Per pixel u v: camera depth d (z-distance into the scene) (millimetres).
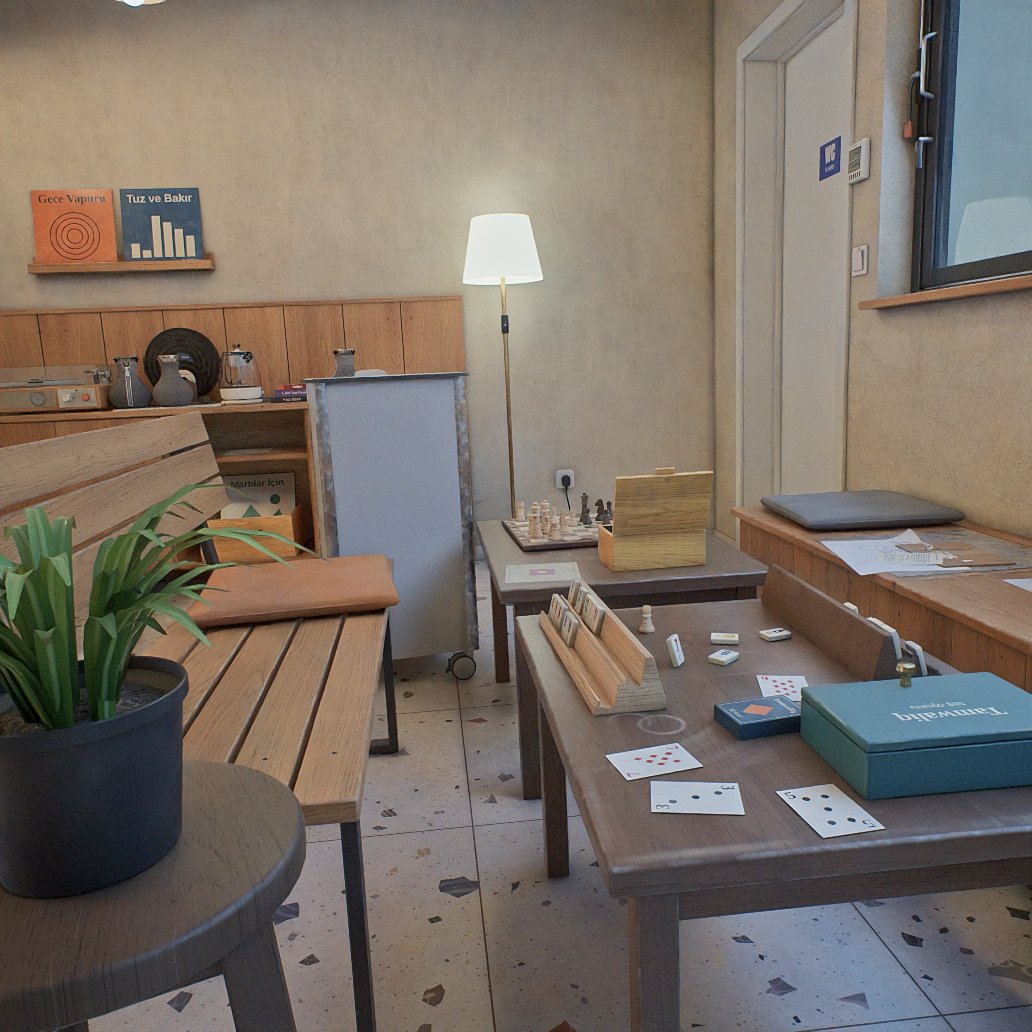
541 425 3975
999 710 894
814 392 3361
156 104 3579
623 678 1072
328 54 3617
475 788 1862
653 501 1748
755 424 3691
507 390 3743
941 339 2261
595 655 1185
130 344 3703
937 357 2283
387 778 1926
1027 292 1936
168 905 562
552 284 3873
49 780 553
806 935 1352
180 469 1737
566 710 1093
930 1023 1170
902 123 2484
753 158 3503
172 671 667
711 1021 1187
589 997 1241
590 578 1747
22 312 3631
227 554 3518
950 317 2218
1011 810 817
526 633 1411
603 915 1420
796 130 3382
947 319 2231
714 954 1318
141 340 3705
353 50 3625
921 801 839
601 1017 1203
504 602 1693
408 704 2344
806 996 1226
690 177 3861
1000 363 2039
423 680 2518
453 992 1263
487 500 4006
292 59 3606
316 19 3591
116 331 3688
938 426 2297
